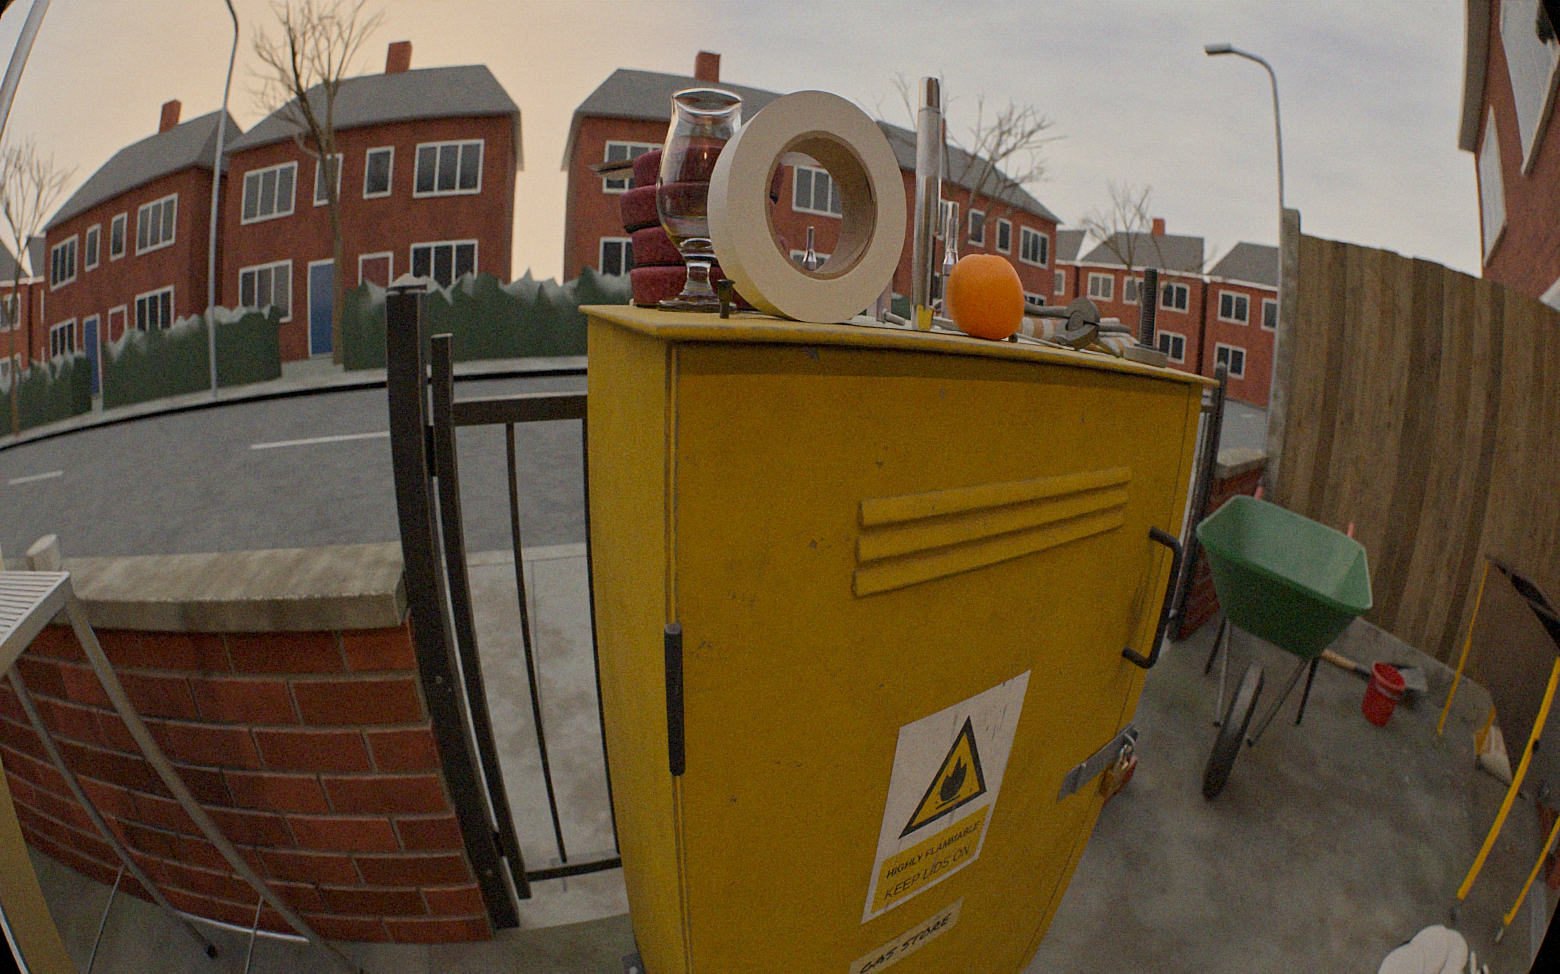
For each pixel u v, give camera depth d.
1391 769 0.819
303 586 0.529
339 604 0.537
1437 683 0.944
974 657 0.392
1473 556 0.815
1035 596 0.412
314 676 0.560
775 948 0.380
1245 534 1.497
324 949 0.491
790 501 0.292
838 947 0.418
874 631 0.339
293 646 0.534
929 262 0.340
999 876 0.525
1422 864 0.456
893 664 0.353
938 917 0.484
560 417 0.692
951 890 0.479
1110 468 0.428
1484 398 0.745
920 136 0.326
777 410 0.278
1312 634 0.899
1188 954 0.677
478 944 0.740
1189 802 1.063
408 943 0.682
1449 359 0.933
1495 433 0.688
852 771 0.361
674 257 0.443
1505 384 0.607
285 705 0.535
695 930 0.337
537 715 0.764
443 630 0.659
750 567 0.290
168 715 0.419
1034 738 0.470
